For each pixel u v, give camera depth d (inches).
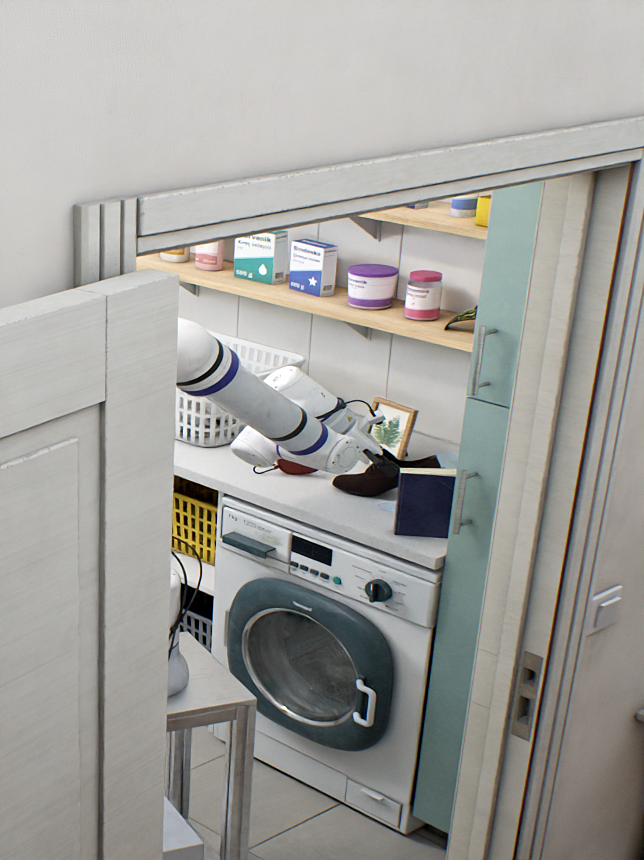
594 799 109.81
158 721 70.99
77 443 59.85
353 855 139.97
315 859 139.44
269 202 65.54
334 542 135.72
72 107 58.09
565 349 88.58
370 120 68.48
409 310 144.38
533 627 97.34
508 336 115.83
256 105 63.88
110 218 60.45
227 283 157.94
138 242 62.16
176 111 61.33
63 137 58.36
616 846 115.33
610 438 90.65
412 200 71.66
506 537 96.58
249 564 145.29
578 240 85.49
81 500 61.57
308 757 148.46
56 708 64.63
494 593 98.77
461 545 125.86
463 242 144.15
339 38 65.36
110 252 61.12
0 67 55.43
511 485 94.98
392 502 138.44
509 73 73.18
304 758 148.94
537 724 99.97
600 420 89.41
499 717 101.26
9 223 58.34
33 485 58.65
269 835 142.94
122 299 58.90
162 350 61.89
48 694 63.86
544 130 76.54
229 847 125.61
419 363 152.66
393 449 147.19
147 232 61.91
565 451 91.25
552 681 98.16
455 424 151.85
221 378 113.66
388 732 138.91
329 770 146.83
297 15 63.37
